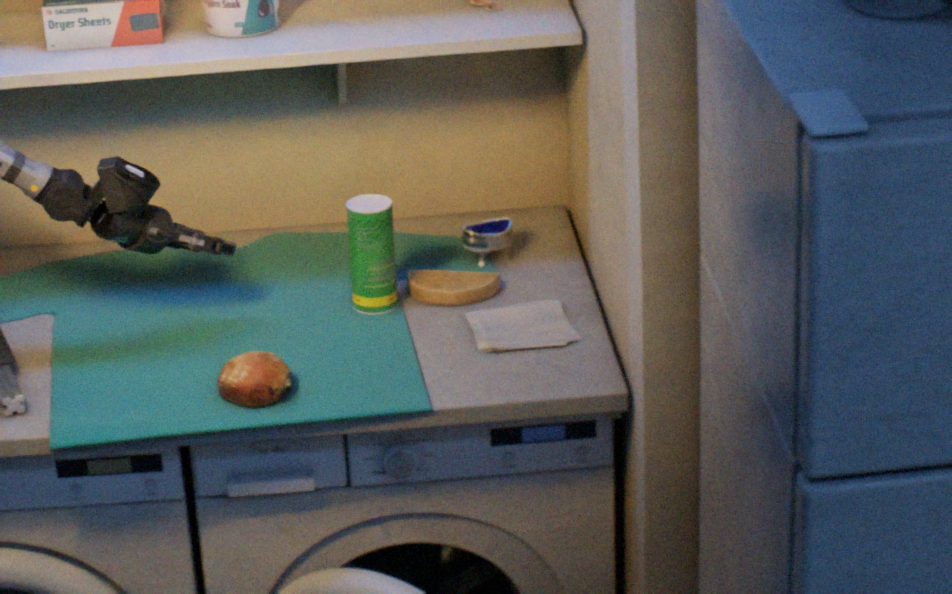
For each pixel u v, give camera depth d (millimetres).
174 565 3412
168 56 3450
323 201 3829
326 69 3745
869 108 2339
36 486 3359
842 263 2321
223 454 3337
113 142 3794
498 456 3336
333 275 3642
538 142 3789
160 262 3744
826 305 2338
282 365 3280
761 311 2600
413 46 3410
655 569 3215
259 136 3788
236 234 3828
